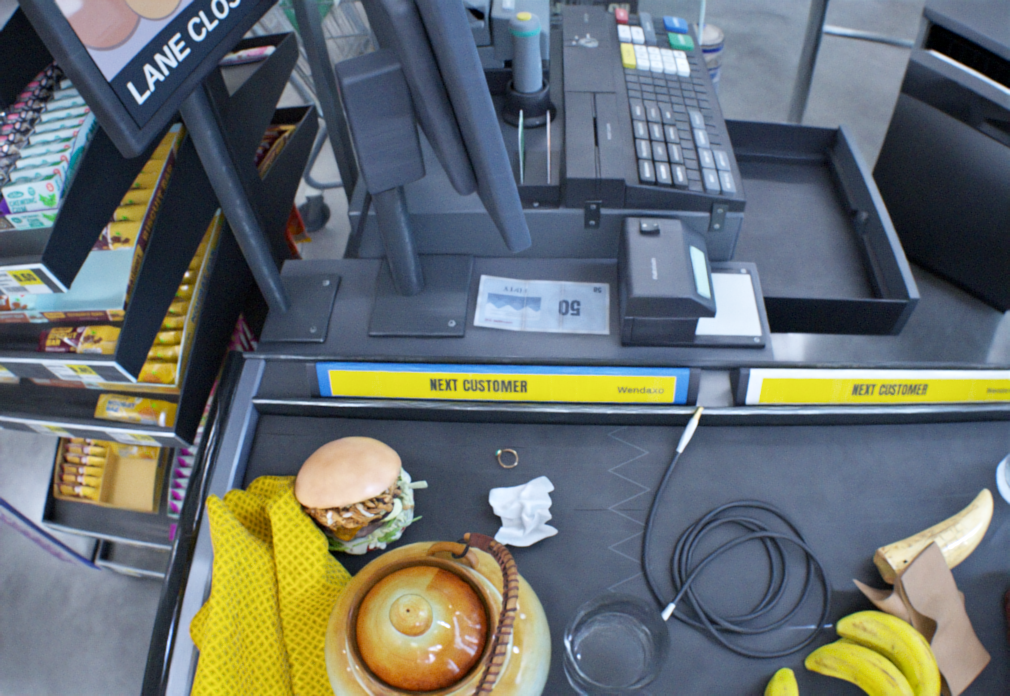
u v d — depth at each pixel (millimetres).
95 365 650
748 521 616
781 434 674
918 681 458
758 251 1032
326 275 837
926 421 660
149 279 707
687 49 924
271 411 734
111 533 1199
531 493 658
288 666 566
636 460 673
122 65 435
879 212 949
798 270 1005
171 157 767
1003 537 569
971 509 563
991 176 1326
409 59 497
